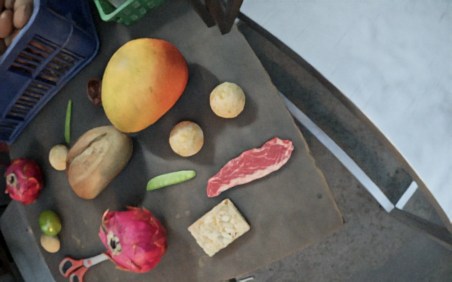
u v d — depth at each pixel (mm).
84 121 450
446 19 360
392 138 386
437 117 365
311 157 365
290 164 371
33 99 452
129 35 443
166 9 431
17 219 1068
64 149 433
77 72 449
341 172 1076
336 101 1100
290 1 437
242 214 380
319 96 1117
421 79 376
